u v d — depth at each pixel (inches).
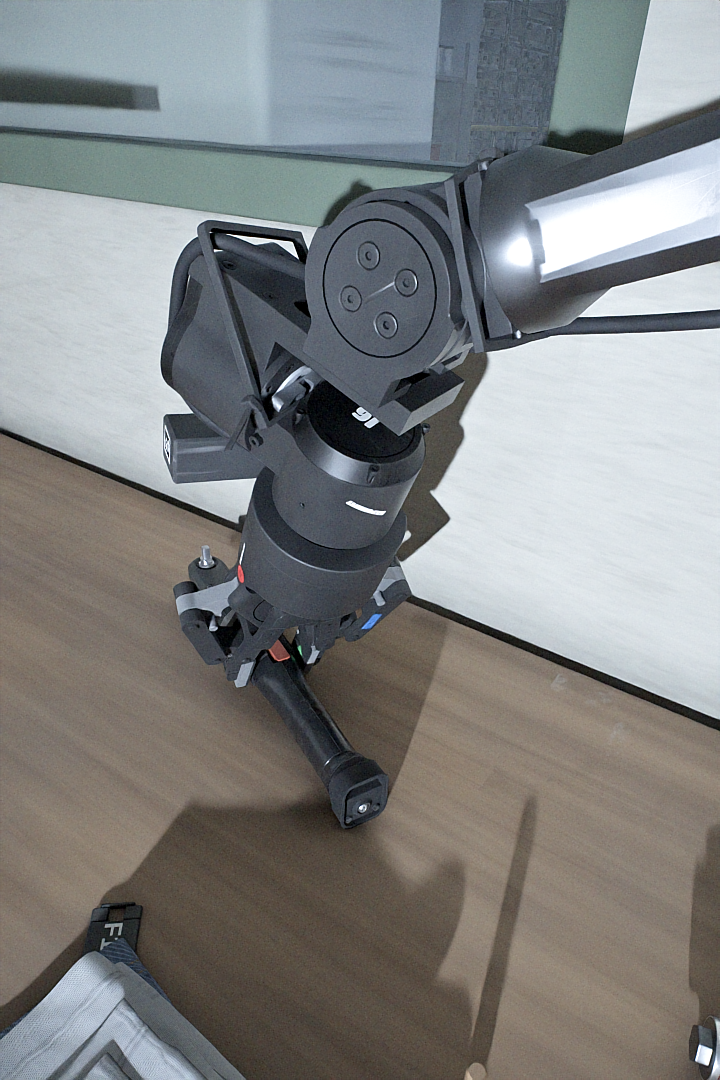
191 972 12.55
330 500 11.59
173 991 12.27
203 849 14.64
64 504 26.83
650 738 17.81
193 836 14.89
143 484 28.68
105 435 28.77
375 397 9.90
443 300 8.78
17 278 27.82
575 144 15.80
